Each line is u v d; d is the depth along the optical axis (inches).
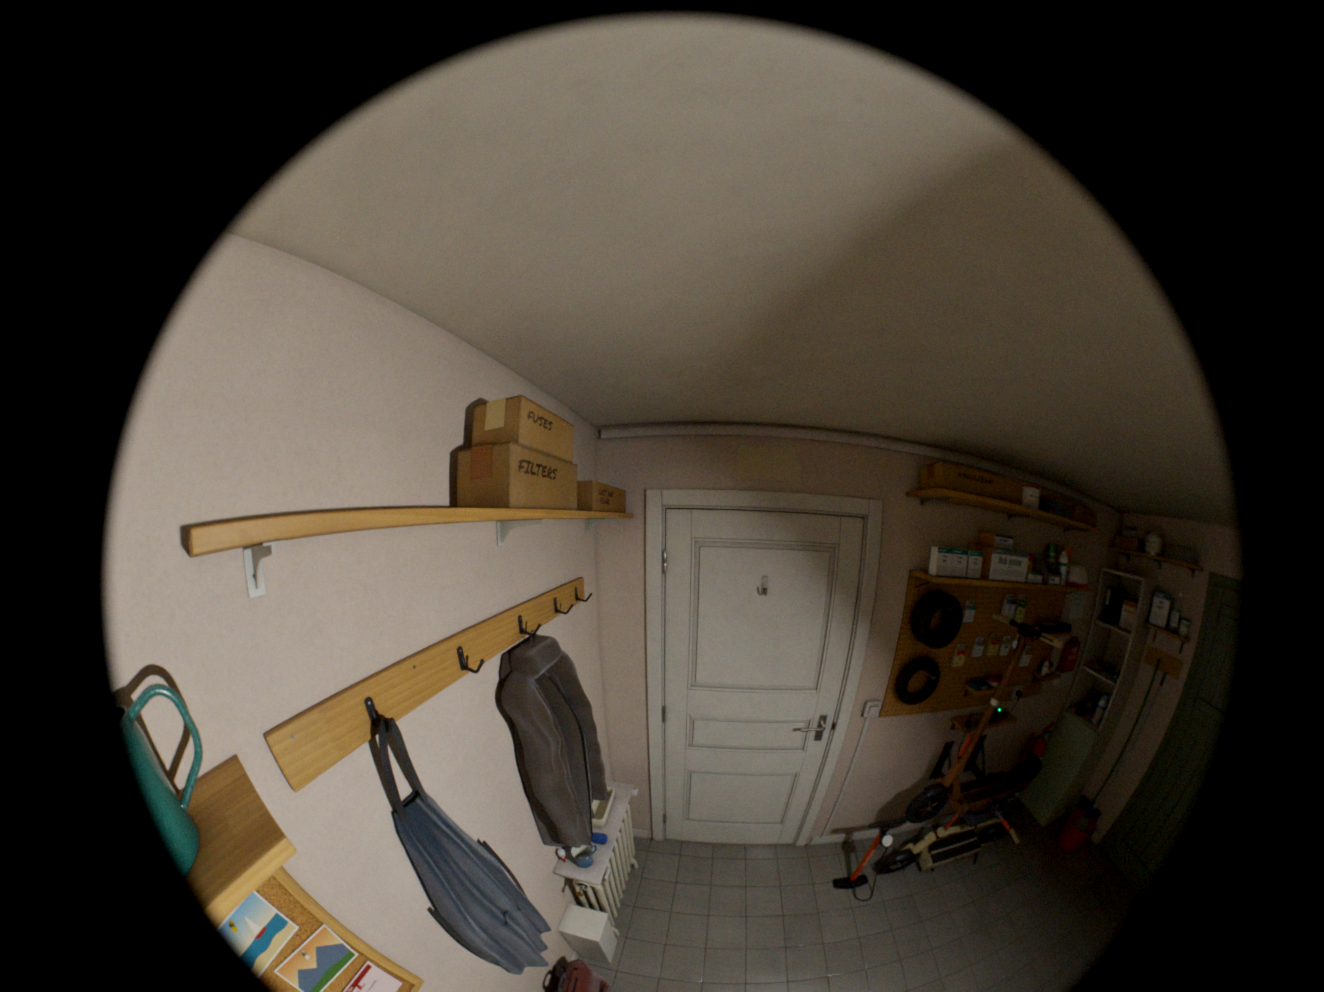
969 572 38.49
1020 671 45.31
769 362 25.38
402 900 10.55
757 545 50.27
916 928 29.74
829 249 10.06
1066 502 30.70
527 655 28.37
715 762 58.92
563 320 18.37
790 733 55.79
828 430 44.31
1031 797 44.98
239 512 5.43
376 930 7.02
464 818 20.01
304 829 6.35
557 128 3.23
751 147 4.58
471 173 4.23
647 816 64.66
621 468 50.00
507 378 25.08
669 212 8.88
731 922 42.69
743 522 49.35
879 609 48.64
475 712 23.96
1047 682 44.53
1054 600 40.95
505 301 14.68
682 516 50.43
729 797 60.84
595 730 36.92
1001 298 7.74
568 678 34.71
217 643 4.30
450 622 21.60
